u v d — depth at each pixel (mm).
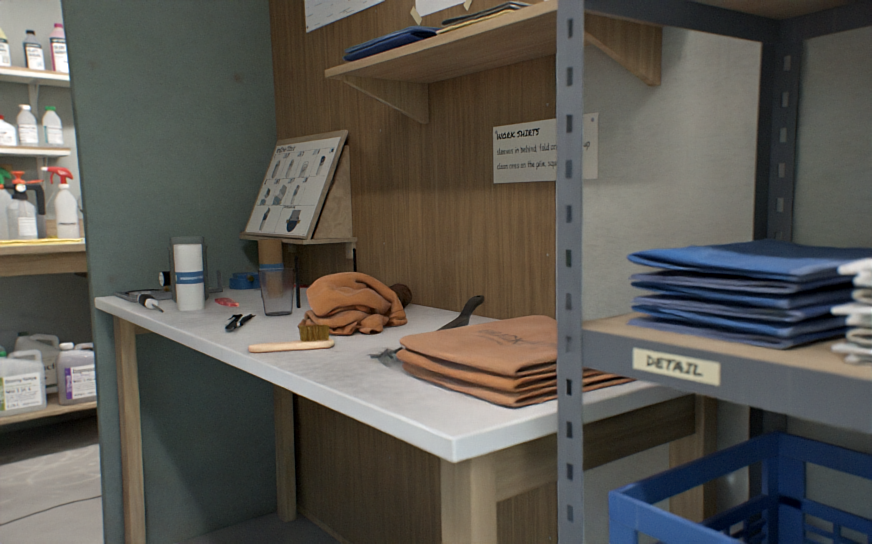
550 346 1055
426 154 1812
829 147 1056
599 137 1376
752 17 1045
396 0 1857
